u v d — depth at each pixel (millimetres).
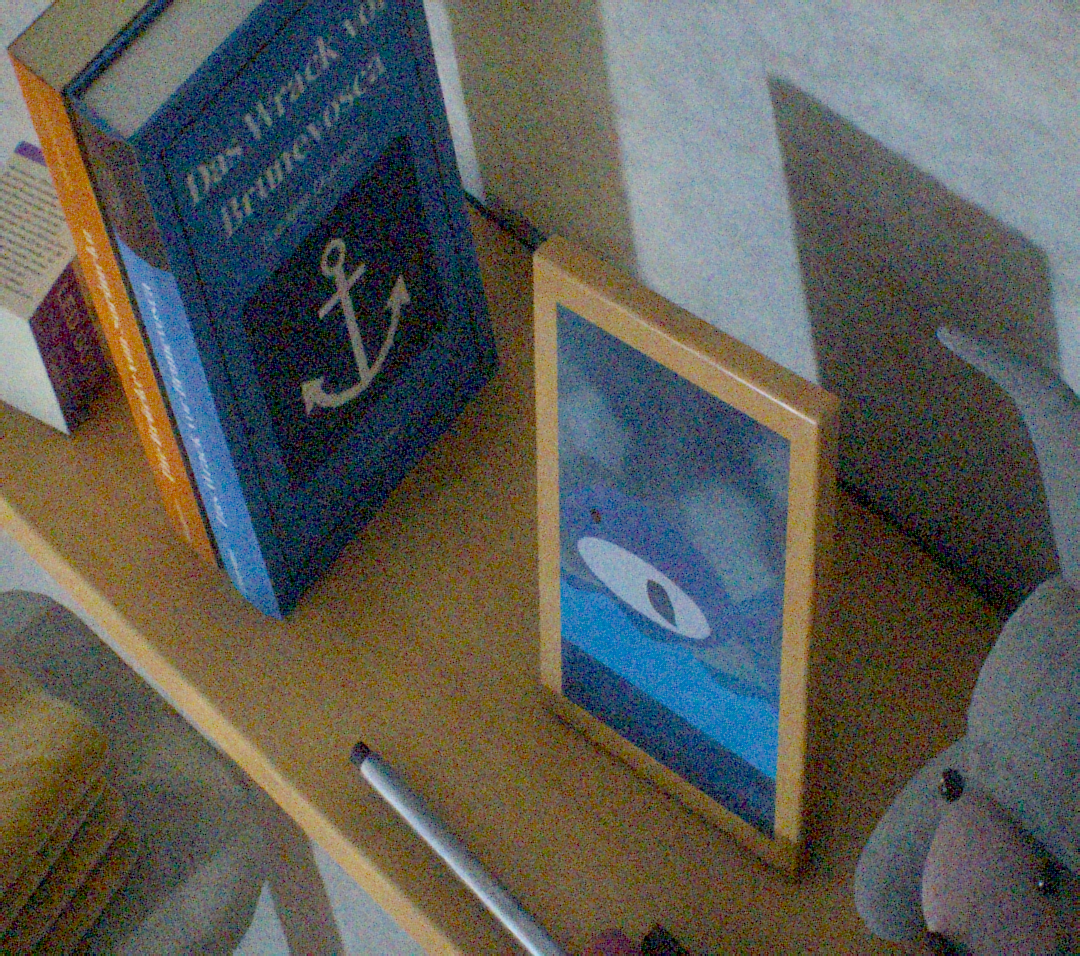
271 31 823
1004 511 860
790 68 815
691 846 860
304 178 860
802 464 760
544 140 963
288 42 830
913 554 905
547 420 830
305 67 841
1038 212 759
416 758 897
